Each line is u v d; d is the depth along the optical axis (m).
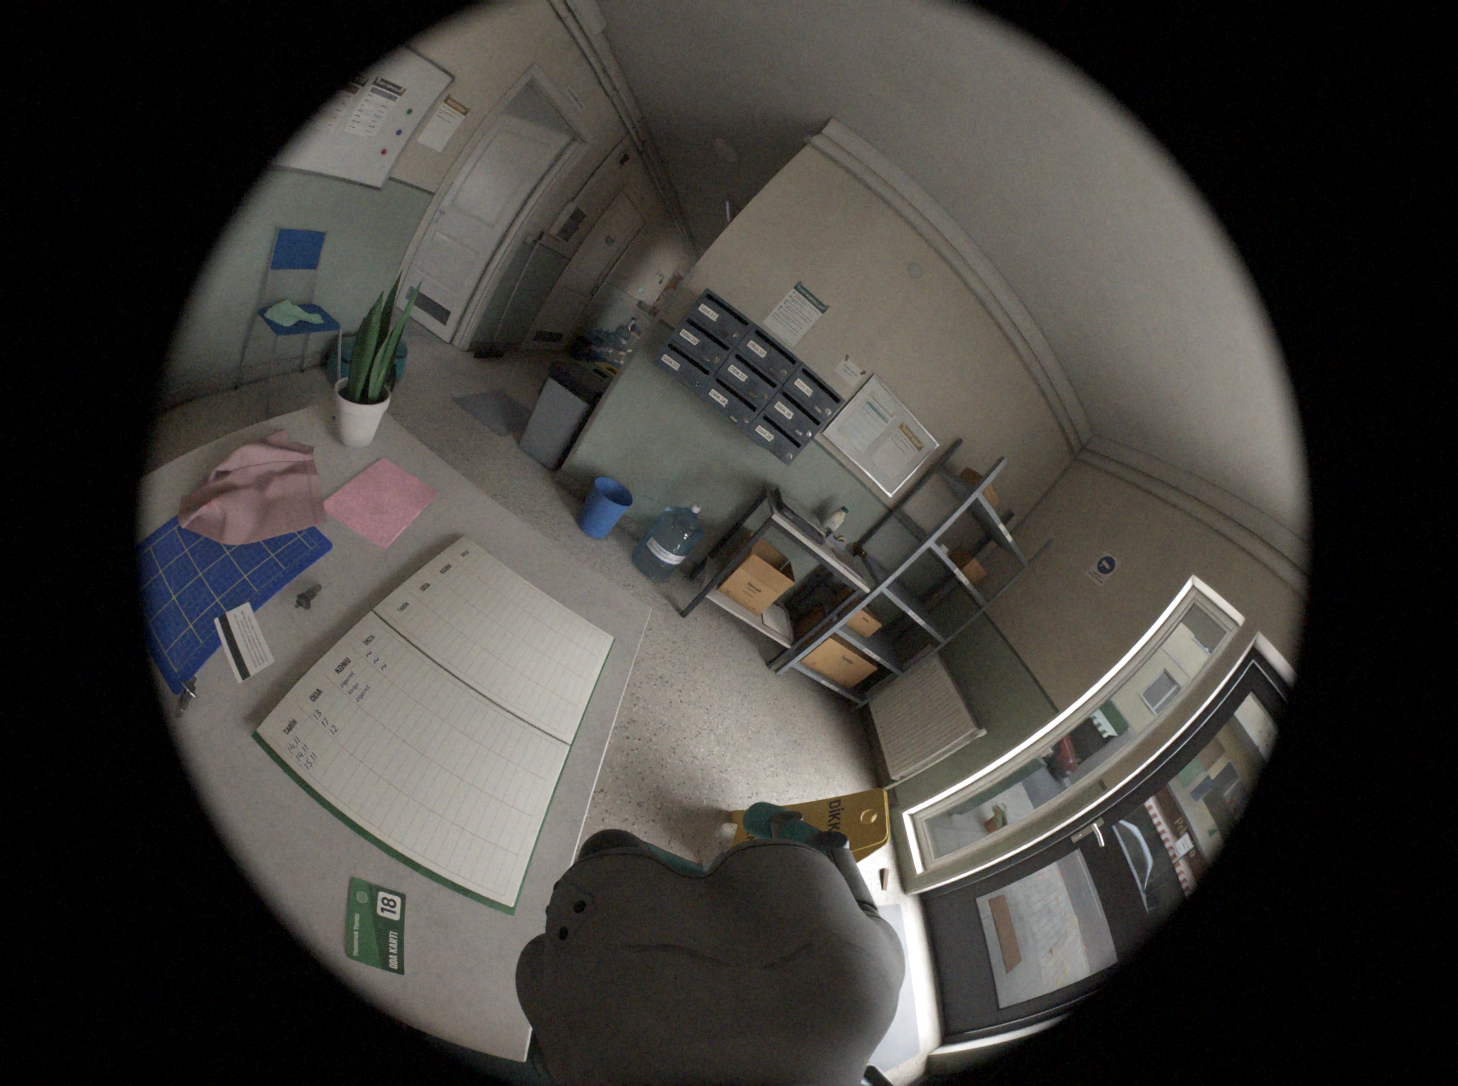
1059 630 1.435
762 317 1.641
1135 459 1.299
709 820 1.093
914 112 0.700
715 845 1.016
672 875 0.068
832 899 0.058
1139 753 0.702
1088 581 1.393
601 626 0.566
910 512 2.084
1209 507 0.761
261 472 0.235
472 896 0.174
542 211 1.974
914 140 0.867
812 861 0.069
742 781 1.331
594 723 0.425
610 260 3.563
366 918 0.087
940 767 1.594
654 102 1.469
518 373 2.875
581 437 1.967
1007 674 1.594
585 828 0.823
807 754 1.705
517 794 0.281
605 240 3.107
